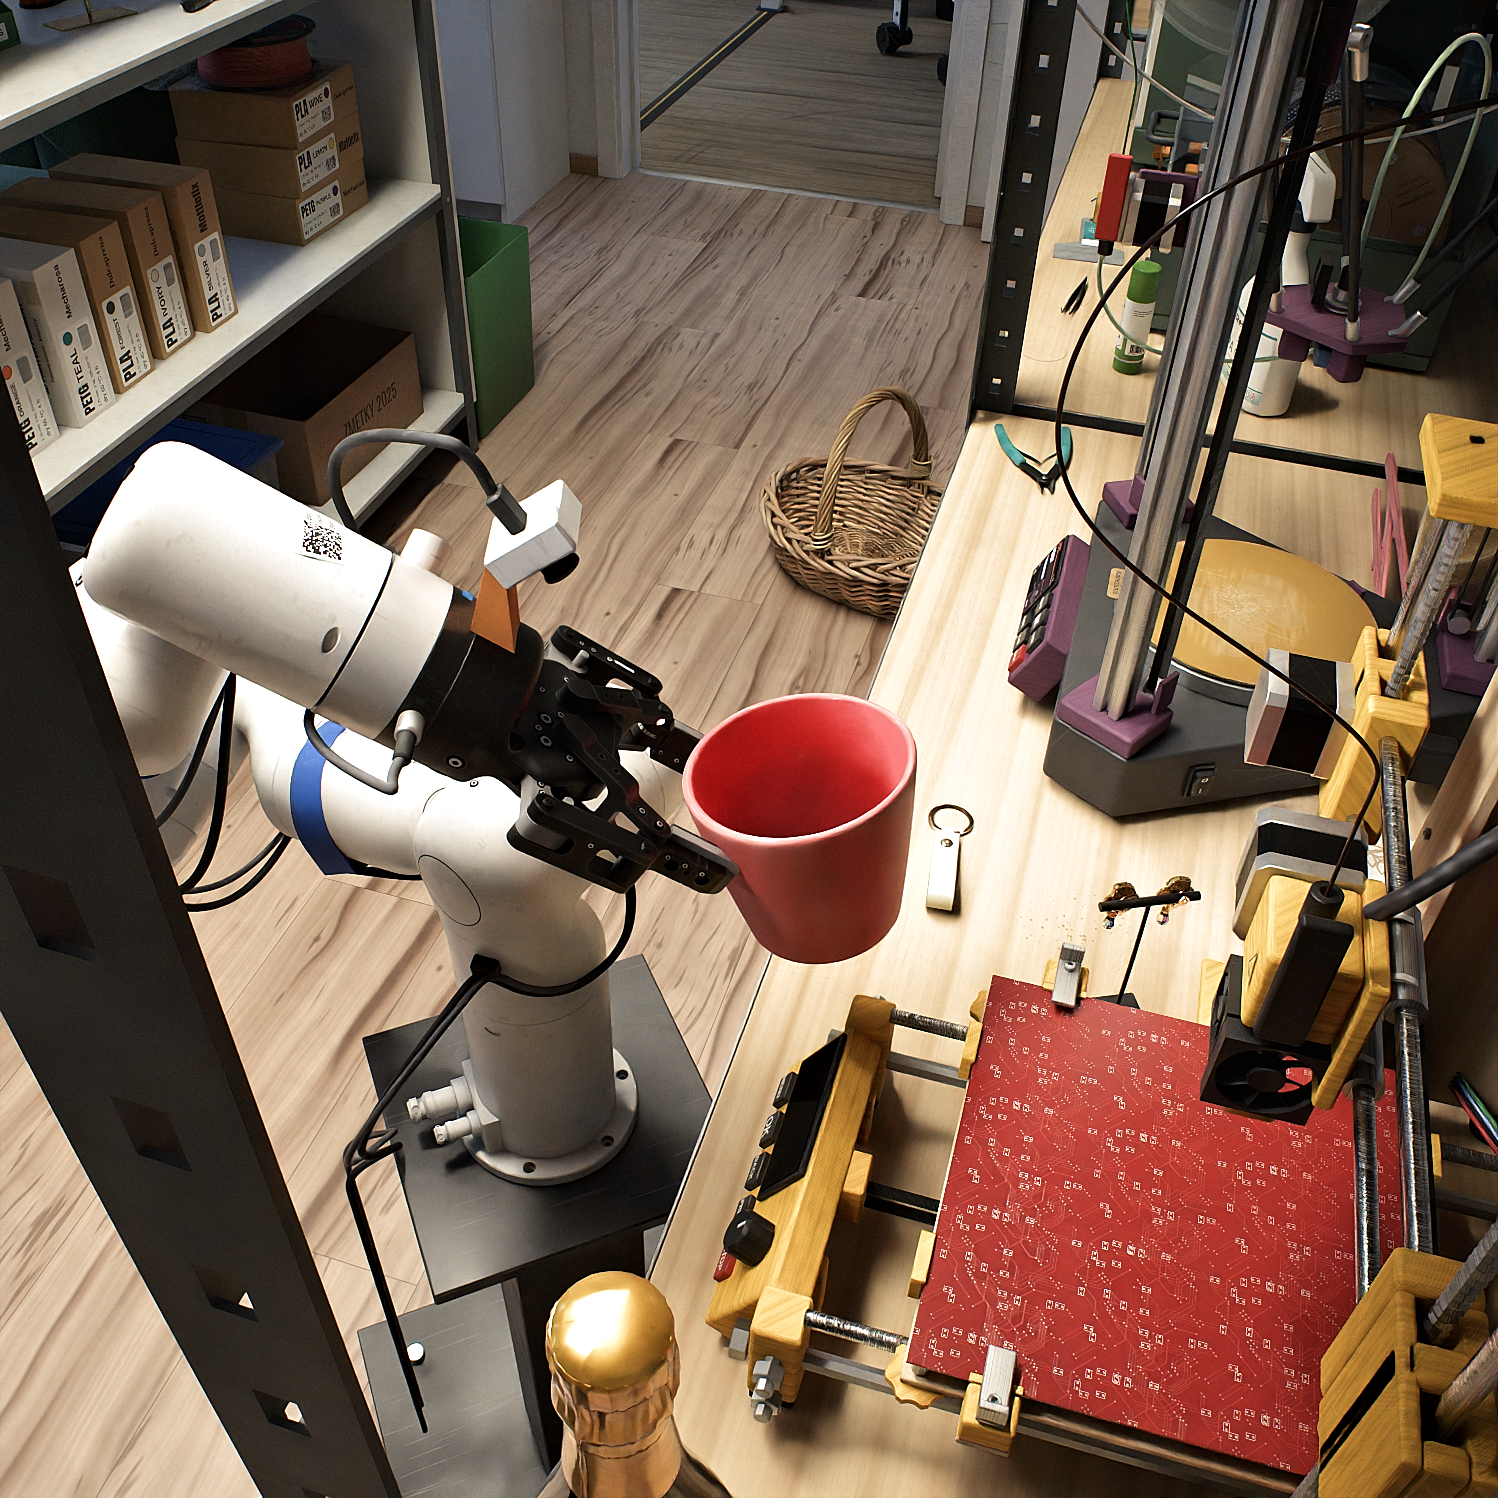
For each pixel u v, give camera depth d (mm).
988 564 1188
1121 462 1325
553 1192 935
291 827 903
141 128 2272
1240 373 768
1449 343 1551
